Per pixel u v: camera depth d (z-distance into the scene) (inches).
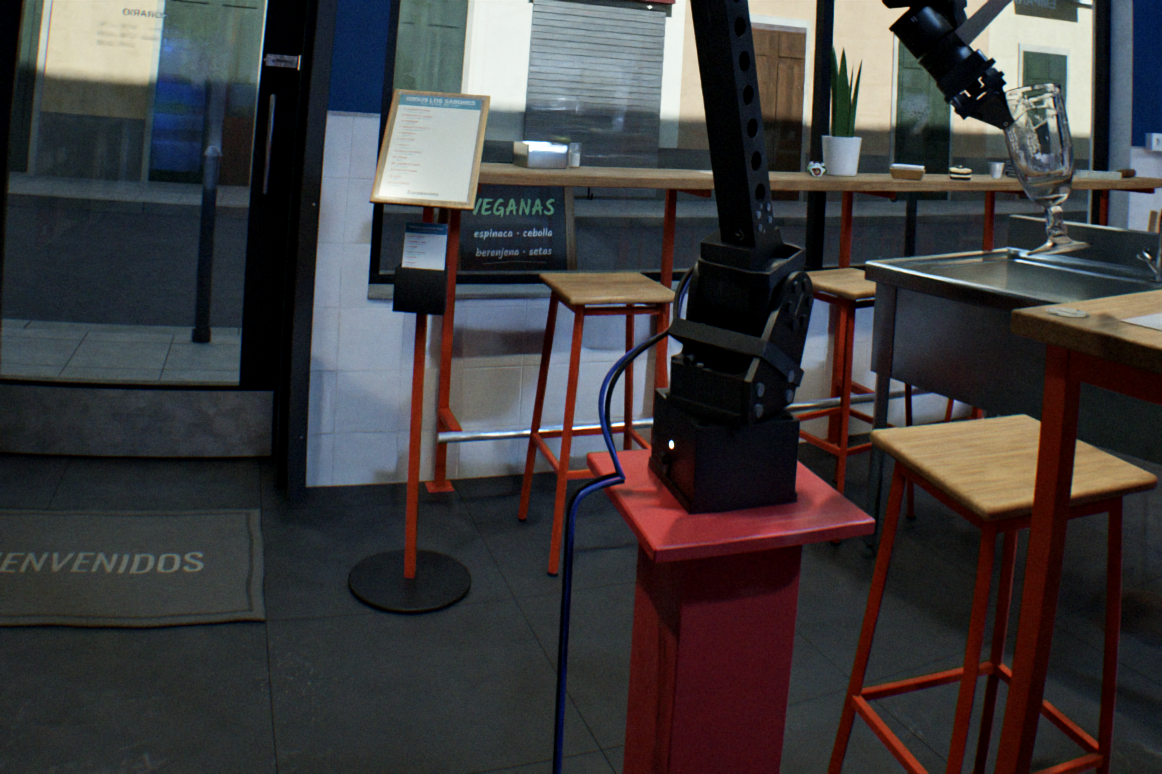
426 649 69.52
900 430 53.88
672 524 23.64
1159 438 66.63
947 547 93.44
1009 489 44.41
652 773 24.04
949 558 90.74
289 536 86.81
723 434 24.93
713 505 24.62
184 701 57.08
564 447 87.35
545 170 105.80
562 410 113.23
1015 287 84.92
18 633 60.42
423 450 105.62
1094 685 65.10
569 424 87.74
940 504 105.37
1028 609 35.08
